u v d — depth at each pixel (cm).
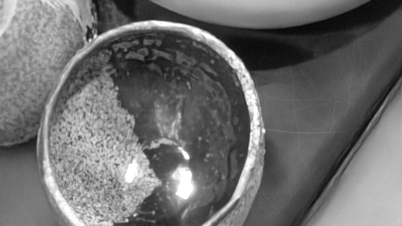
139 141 53.6
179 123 53.1
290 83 55.6
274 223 54.4
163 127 53.4
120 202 52.8
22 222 54.1
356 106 55.7
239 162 50.4
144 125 53.3
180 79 51.6
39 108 51.1
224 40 56.1
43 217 54.2
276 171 54.7
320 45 56.1
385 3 56.6
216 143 52.2
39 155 47.4
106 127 52.5
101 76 50.8
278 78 55.7
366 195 58.3
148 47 49.9
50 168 46.8
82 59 47.5
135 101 52.6
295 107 55.4
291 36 56.2
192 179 53.4
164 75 51.6
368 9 56.5
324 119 55.3
